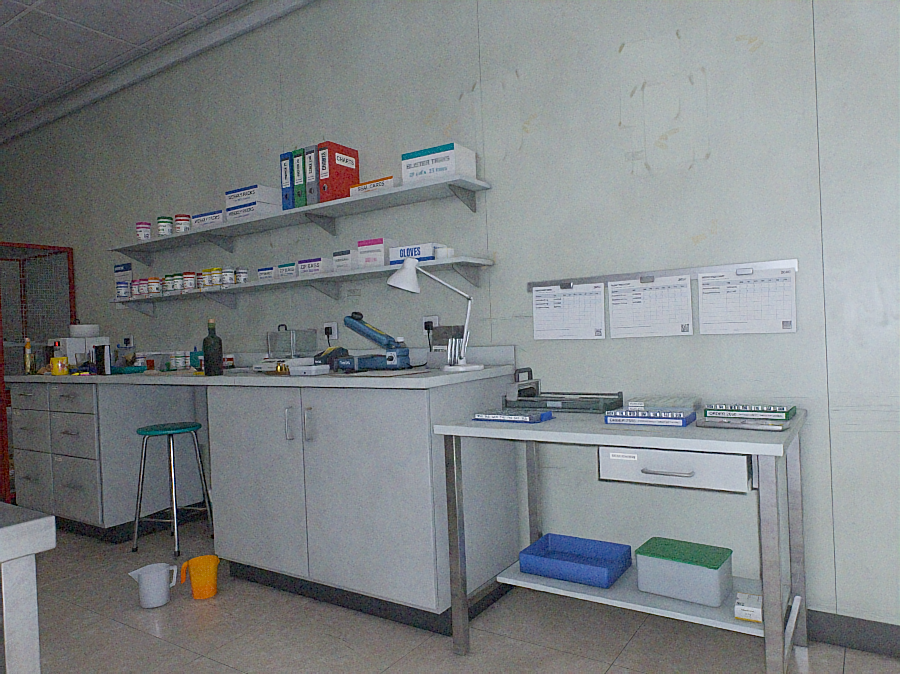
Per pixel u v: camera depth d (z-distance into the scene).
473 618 2.309
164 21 3.621
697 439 1.597
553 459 2.537
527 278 2.577
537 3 2.517
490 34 2.638
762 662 1.930
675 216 2.247
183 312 3.878
